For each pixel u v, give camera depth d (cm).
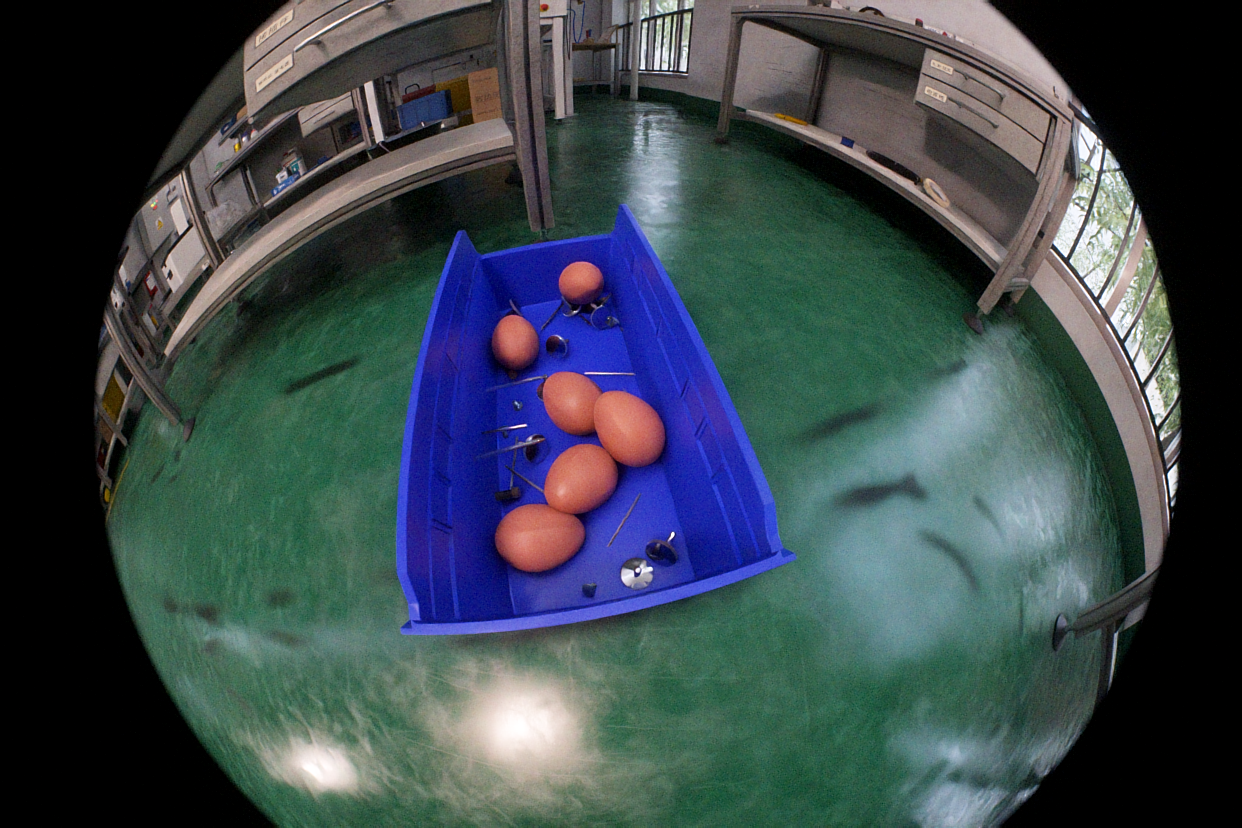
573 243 42.1
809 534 31.3
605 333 44.9
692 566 29.3
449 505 21.8
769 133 152.6
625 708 22.3
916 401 41.8
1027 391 47.2
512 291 45.4
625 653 25.2
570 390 32.2
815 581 28.6
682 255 57.6
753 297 51.7
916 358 47.3
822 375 43.2
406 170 39.2
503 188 79.6
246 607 18.7
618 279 43.1
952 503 32.5
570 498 27.0
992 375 48.1
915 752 15.1
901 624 25.0
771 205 77.4
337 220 38.7
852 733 18.9
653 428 30.0
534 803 15.6
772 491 33.9
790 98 122.7
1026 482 33.5
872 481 34.5
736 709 22.1
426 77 218.6
